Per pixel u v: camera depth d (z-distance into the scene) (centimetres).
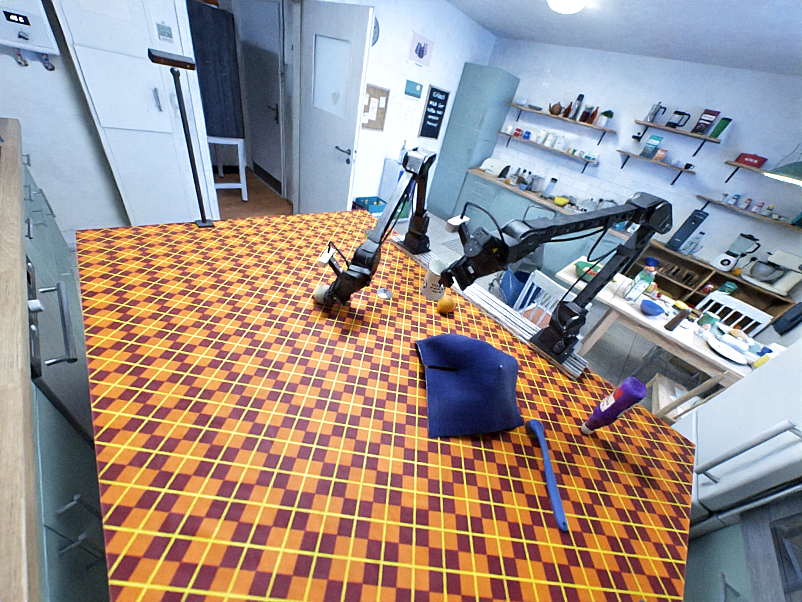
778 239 269.9
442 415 72.2
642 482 74.2
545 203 350.3
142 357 69.1
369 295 111.1
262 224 136.1
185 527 47.3
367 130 332.6
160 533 46.0
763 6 165.2
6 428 51.5
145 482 50.6
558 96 359.0
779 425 81.2
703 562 91.5
